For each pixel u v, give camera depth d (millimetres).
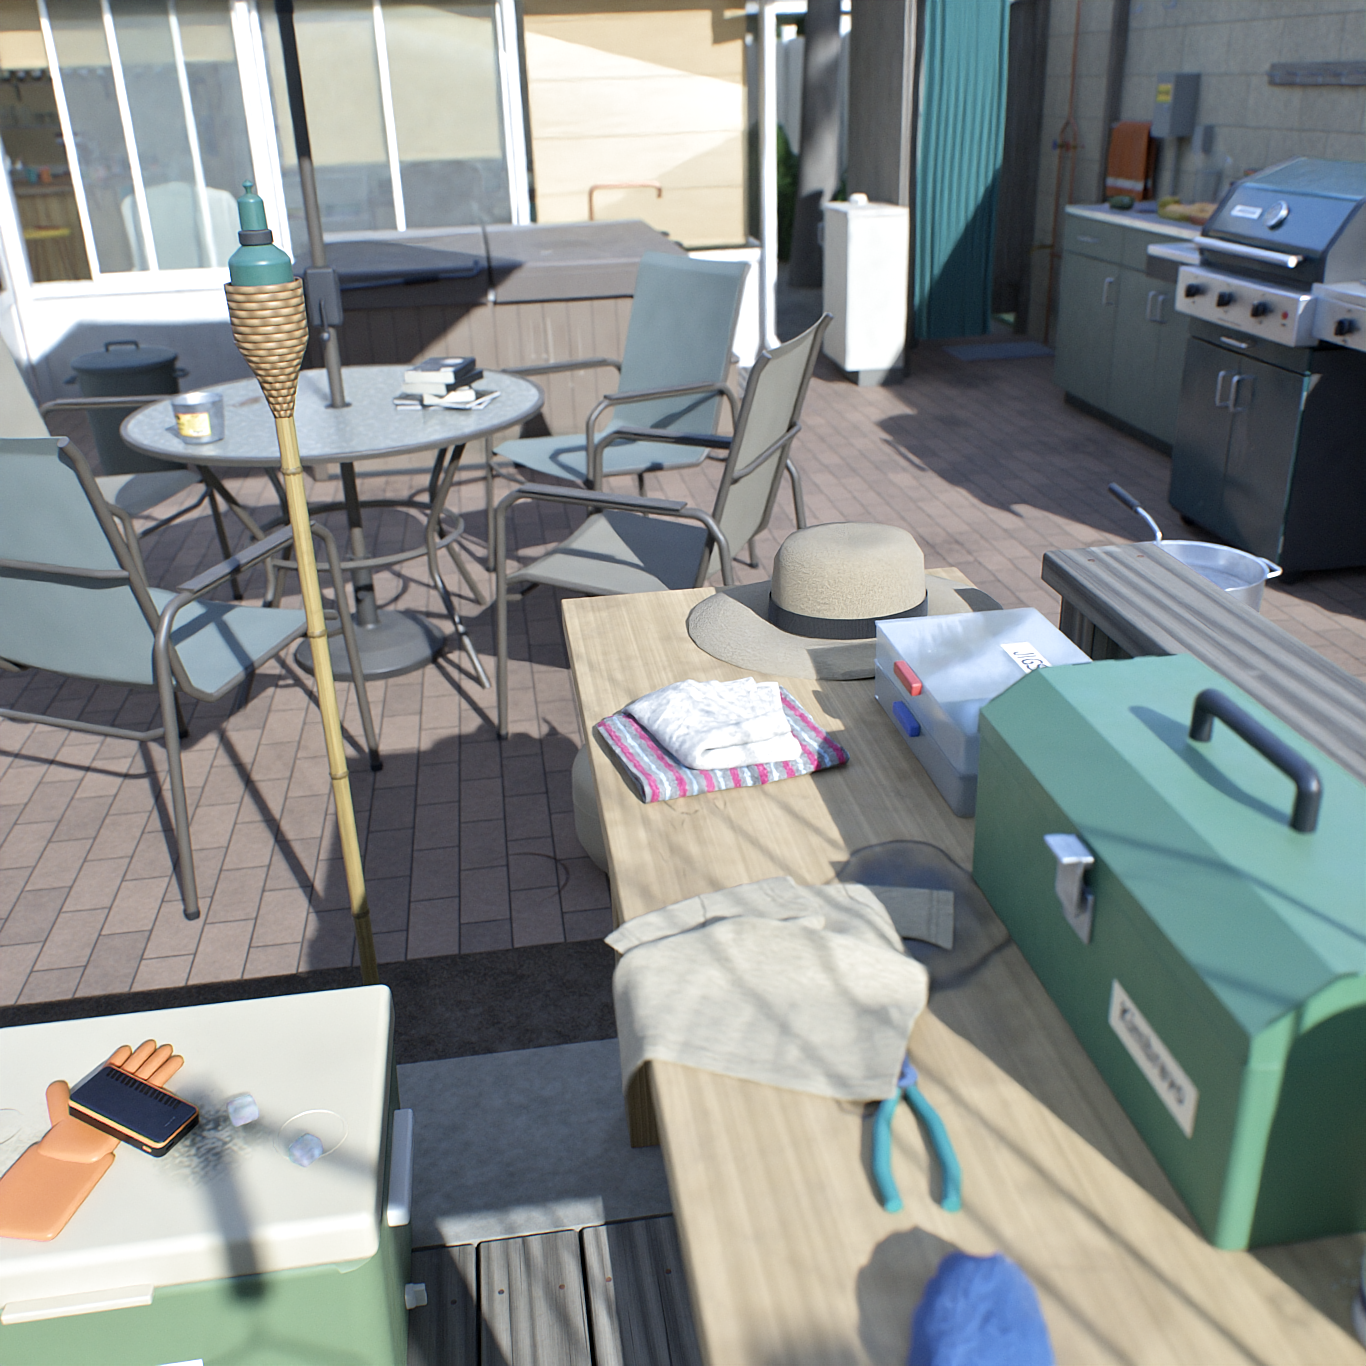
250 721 3521
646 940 1085
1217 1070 761
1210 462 4422
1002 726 1061
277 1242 1430
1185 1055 798
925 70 6484
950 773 1330
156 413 3611
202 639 2961
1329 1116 752
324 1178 1490
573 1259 1881
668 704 1390
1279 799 884
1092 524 4781
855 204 6946
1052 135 7561
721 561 2968
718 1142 881
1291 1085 738
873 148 7146
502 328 5507
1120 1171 847
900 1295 767
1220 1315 747
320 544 4868
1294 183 4075
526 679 3708
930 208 6722
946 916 1102
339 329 5416
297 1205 1456
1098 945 907
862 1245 800
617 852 1215
